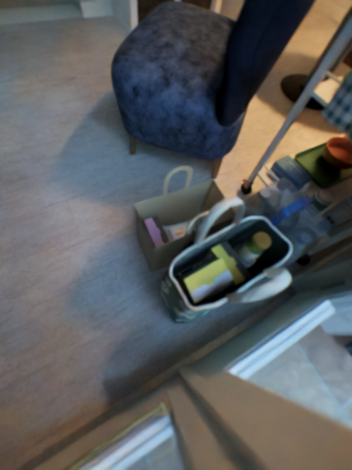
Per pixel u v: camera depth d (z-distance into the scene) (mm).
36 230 865
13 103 1183
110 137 1138
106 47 1534
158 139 883
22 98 1208
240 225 620
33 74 1315
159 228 709
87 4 1642
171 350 721
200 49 767
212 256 644
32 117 1149
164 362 704
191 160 1121
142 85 712
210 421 309
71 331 718
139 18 1561
